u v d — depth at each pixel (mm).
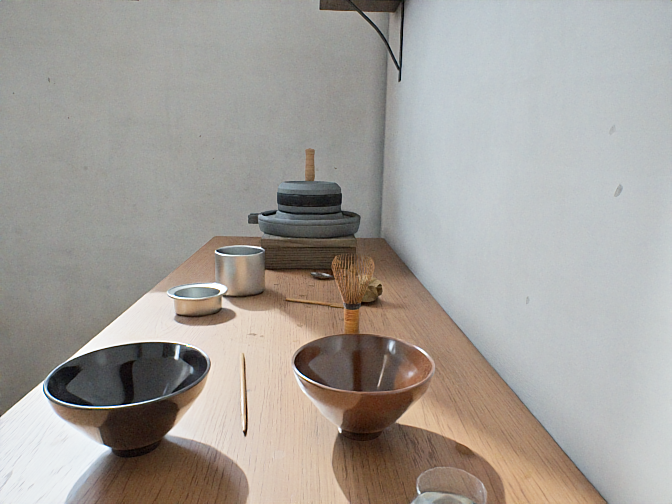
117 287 1520
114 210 1473
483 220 613
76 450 399
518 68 513
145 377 446
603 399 359
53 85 1396
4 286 1504
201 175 1464
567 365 410
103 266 1505
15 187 1447
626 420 333
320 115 1445
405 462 391
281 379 531
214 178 1467
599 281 366
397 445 414
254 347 617
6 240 1476
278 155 1462
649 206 312
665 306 297
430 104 893
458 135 721
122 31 1375
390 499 349
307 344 457
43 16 1359
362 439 418
